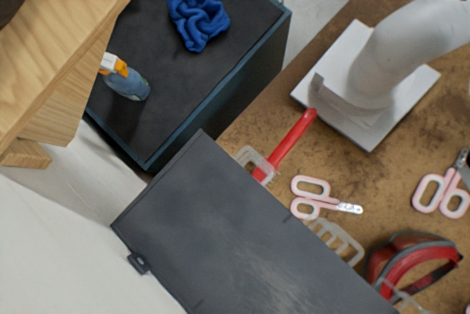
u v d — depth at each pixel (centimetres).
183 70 84.3
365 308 40.9
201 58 83.3
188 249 46.4
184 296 46.3
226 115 106.0
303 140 79.9
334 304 41.7
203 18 81.9
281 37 87.3
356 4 78.4
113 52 89.1
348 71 69.0
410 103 73.3
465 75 72.5
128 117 87.3
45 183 46.0
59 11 36.0
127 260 45.8
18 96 36.8
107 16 35.1
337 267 41.8
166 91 85.1
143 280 44.6
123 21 88.8
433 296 72.2
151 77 86.2
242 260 44.6
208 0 80.5
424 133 73.9
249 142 82.9
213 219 45.8
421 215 73.3
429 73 72.6
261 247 44.1
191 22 80.6
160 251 47.4
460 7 47.5
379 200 75.4
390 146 75.4
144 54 87.0
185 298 46.2
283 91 81.5
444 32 48.3
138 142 86.3
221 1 82.7
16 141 44.0
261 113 82.5
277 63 104.9
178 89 84.3
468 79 72.3
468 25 47.9
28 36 36.8
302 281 42.7
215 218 45.7
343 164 77.5
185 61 84.2
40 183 44.9
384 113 74.4
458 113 72.5
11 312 25.1
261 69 96.1
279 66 109.9
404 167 74.5
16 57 37.1
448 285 71.6
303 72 80.5
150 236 47.8
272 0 80.1
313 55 80.2
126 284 40.6
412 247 67.3
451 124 72.7
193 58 83.8
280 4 79.8
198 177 46.5
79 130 81.8
